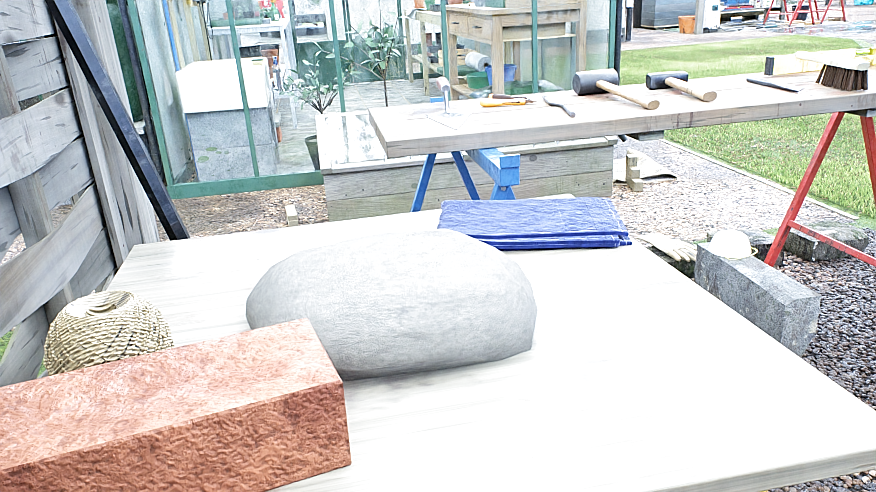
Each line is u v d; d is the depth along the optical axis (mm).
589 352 574
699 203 3248
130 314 512
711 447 453
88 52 897
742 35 10771
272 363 465
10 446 392
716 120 1576
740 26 12371
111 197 1133
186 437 403
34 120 877
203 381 454
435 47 7077
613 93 1749
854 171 3525
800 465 436
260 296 643
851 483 1459
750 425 472
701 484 424
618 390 520
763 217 3018
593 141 3294
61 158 1010
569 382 533
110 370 461
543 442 466
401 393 532
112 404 435
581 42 4170
